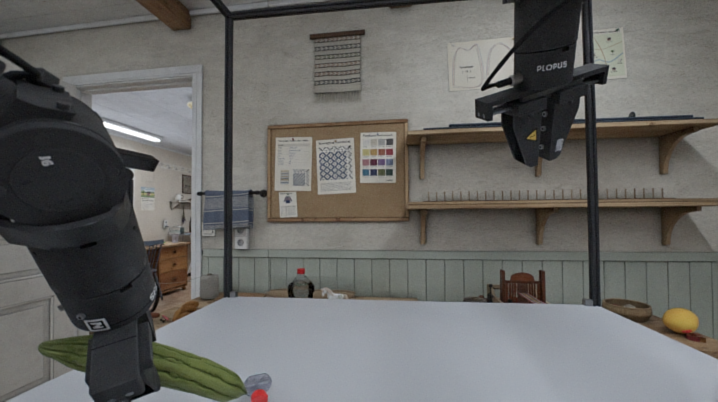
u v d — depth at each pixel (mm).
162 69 1805
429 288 1579
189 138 4741
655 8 1461
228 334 671
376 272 1618
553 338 634
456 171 1573
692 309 1413
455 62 1584
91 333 2578
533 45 297
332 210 1643
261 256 1697
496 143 1550
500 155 1546
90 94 2014
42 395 439
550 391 444
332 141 1651
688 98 1434
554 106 338
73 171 156
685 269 1421
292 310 841
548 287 1501
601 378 477
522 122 338
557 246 1500
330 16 1683
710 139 1418
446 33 1595
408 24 1623
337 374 499
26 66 152
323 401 426
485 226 1548
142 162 601
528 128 344
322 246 1661
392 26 1635
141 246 221
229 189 983
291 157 1680
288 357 561
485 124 1356
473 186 1560
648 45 1463
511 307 850
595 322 724
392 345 610
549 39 288
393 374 498
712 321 1403
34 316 1647
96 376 196
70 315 211
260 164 1719
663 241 1425
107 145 161
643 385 454
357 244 1635
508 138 370
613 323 715
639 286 1446
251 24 1746
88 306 204
